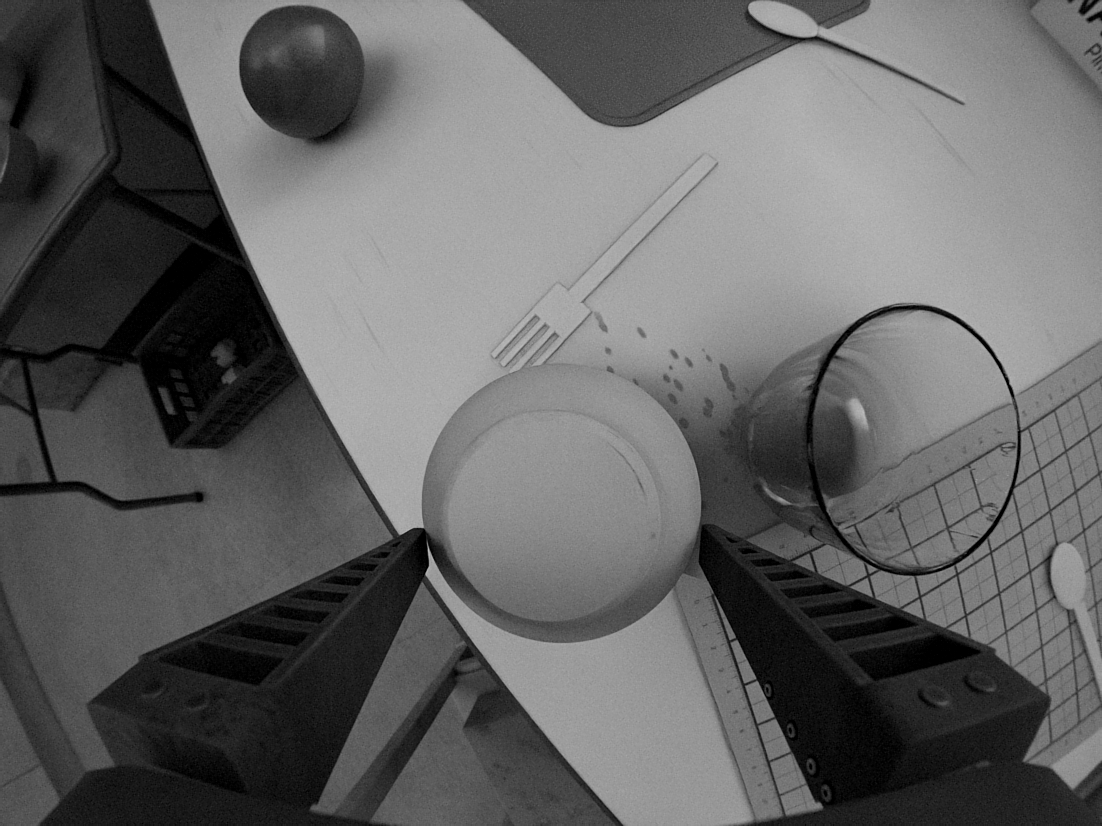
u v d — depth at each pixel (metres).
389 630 0.099
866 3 0.200
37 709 1.053
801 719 0.064
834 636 0.068
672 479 0.117
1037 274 0.181
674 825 0.185
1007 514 0.174
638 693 0.193
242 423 1.014
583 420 0.107
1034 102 0.184
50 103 0.291
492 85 0.223
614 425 0.116
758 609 0.087
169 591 1.041
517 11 0.224
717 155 0.206
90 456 1.113
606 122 0.212
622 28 0.216
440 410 0.212
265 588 1.003
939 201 0.191
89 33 0.298
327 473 1.001
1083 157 0.178
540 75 0.220
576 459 0.106
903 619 0.065
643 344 0.204
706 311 0.202
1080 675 0.158
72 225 0.323
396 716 0.945
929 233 0.190
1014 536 0.172
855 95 0.199
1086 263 0.176
